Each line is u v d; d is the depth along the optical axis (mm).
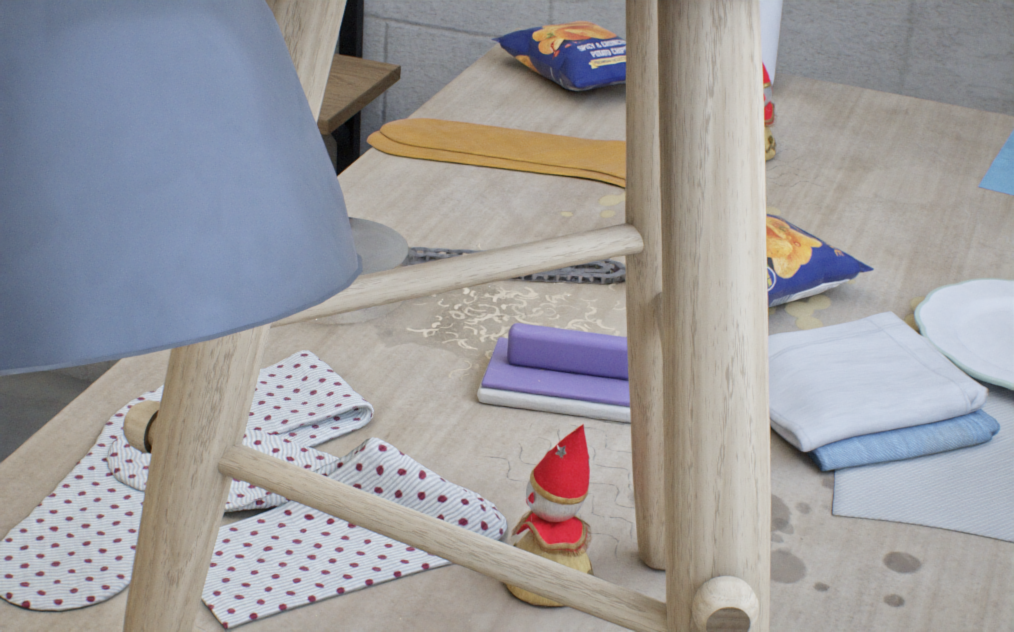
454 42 2322
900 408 1052
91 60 378
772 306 1205
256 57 417
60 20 377
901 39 2118
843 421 1038
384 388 1097
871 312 1229
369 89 2189
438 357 1136
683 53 569
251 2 427
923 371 1091
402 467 946
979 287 1238
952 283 1279
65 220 372
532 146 1448
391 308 1185
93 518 947
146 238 381
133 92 383
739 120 573
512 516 981
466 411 1078
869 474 1038
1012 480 1040
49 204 371
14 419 2671
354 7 2320
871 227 1358
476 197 1363
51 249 370
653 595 923
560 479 883
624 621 656
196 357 706
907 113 1590
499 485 1008
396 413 1072
